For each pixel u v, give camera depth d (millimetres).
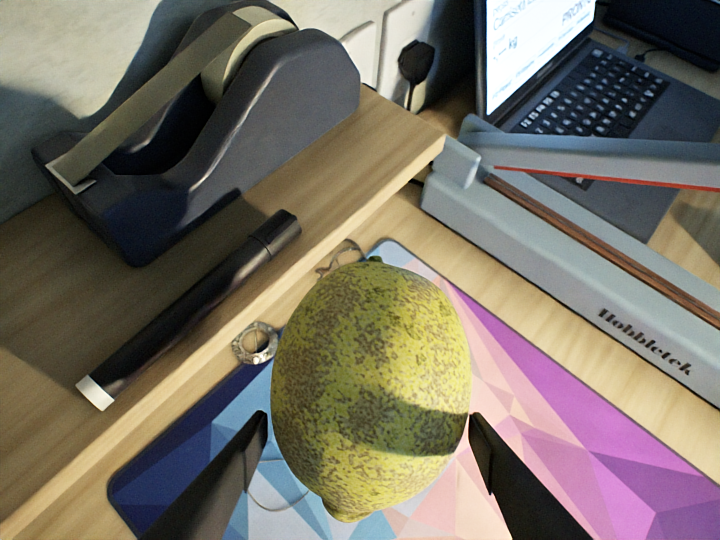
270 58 261
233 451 146
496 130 501
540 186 519
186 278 272
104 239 270
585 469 420
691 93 690
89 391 218
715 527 400
